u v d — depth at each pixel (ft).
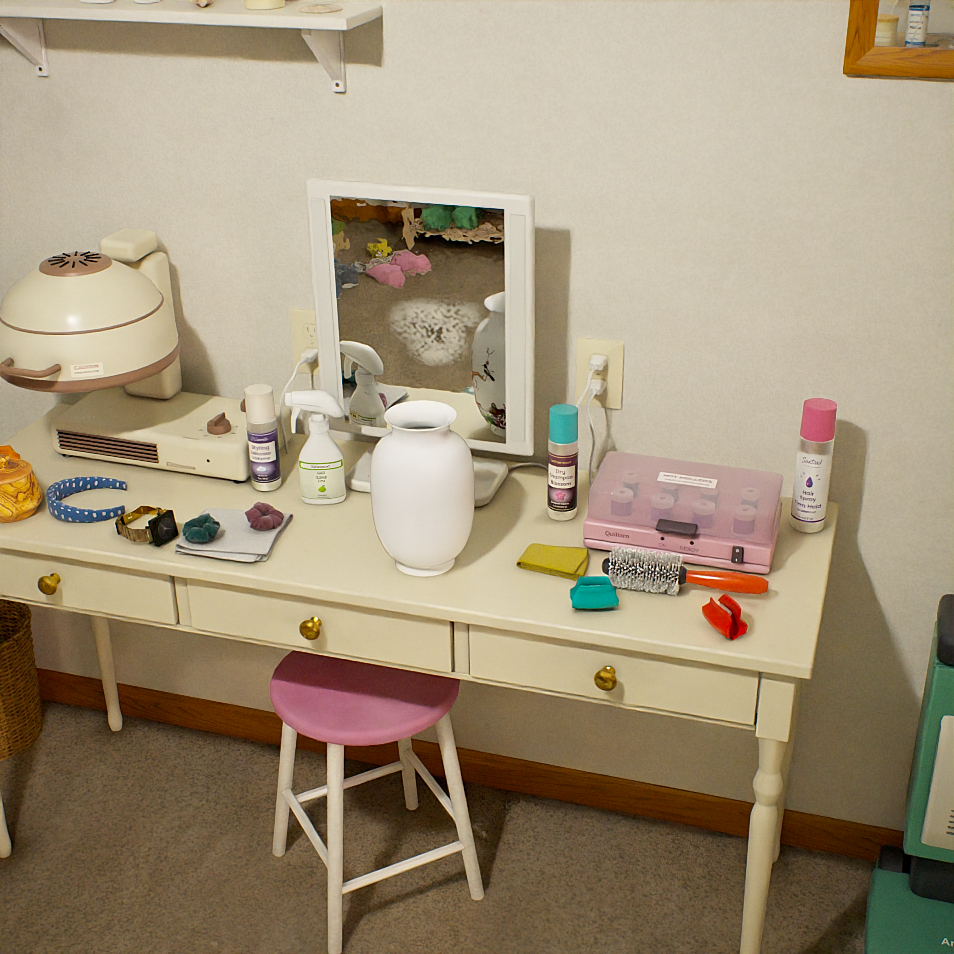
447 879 8.378
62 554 7.166
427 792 9.106
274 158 7.674
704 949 7.855
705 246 7.151
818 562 6.921
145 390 8.211
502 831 8.759
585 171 7.170
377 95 7.331
